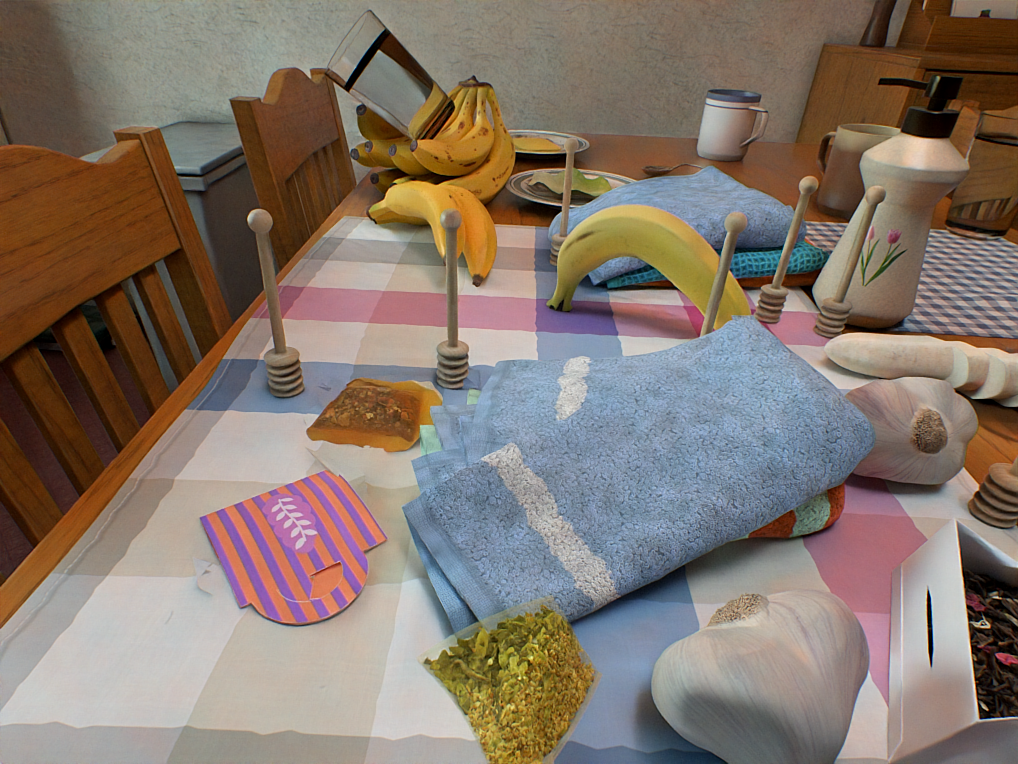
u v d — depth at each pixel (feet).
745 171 3.090
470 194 1.941
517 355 1.415
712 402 0.910
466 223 1.809
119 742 0.666
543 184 2.417
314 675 0.739
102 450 4.868
